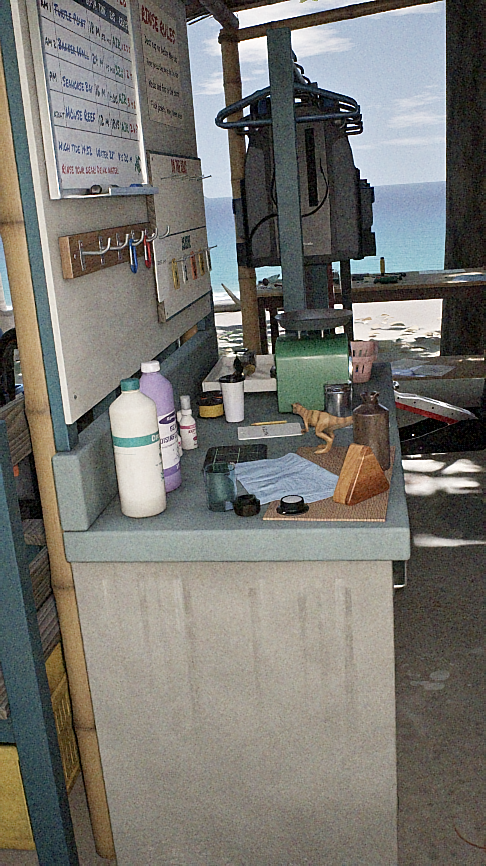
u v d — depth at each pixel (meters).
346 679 1.466
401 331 8.063
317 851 1.583
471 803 1.882
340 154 2.923
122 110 1.702
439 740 2.110
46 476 1.564
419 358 5.635
